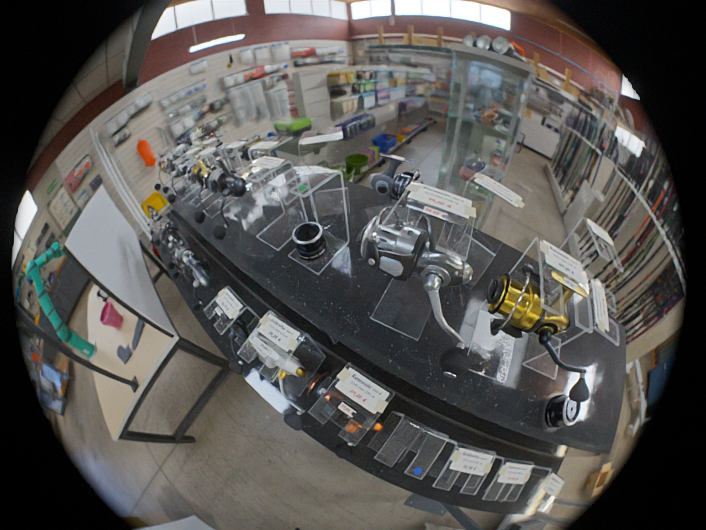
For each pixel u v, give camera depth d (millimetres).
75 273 1531
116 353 556
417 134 3425
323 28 3738
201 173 478
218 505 563
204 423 962
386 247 258
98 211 492
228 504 590
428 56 3371
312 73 1223
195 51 1872
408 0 2464
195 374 1177
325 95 1488
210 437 905
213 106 2157
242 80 2205
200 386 1125
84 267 242
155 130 1674
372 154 2308
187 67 1400
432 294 237
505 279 202
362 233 272
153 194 2171
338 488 752
